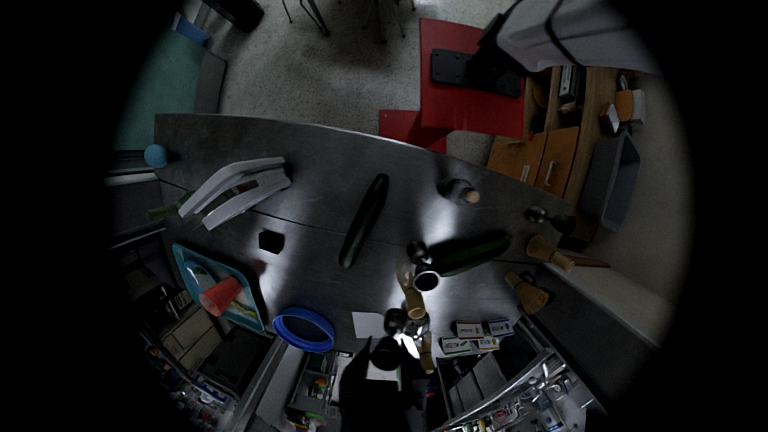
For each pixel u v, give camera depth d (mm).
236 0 435
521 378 645
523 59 110
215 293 223
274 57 833
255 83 872
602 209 360
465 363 1890
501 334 353
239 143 223
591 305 190
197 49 483
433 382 1496
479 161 1169
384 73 957
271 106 943
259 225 268
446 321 369
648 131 298
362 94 989
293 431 833
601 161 388
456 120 255
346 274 307
